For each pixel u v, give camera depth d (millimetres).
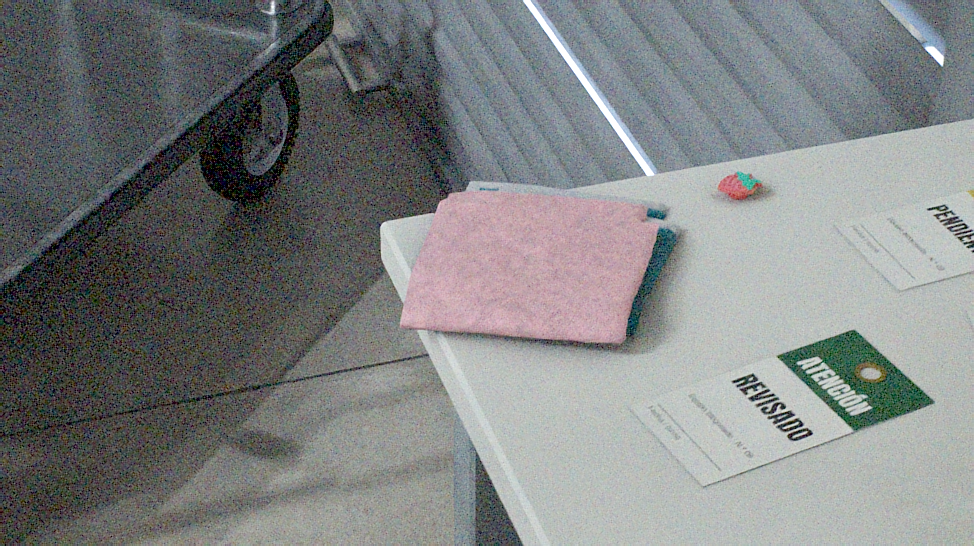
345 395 2719
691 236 1326
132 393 2719
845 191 1367
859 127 1815
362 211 3054
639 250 1281
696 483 1140
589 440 1168
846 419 1181
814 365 1220
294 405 2702
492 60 2823
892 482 1141
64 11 2914
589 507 1124
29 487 2573
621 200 1349
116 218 2570
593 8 2412
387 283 2914
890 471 1148
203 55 2819
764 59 1989
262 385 2734
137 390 2724
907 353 1232
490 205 1318
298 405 2702
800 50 1901
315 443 2643
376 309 2866
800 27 1898
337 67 3335
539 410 1188
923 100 1696
